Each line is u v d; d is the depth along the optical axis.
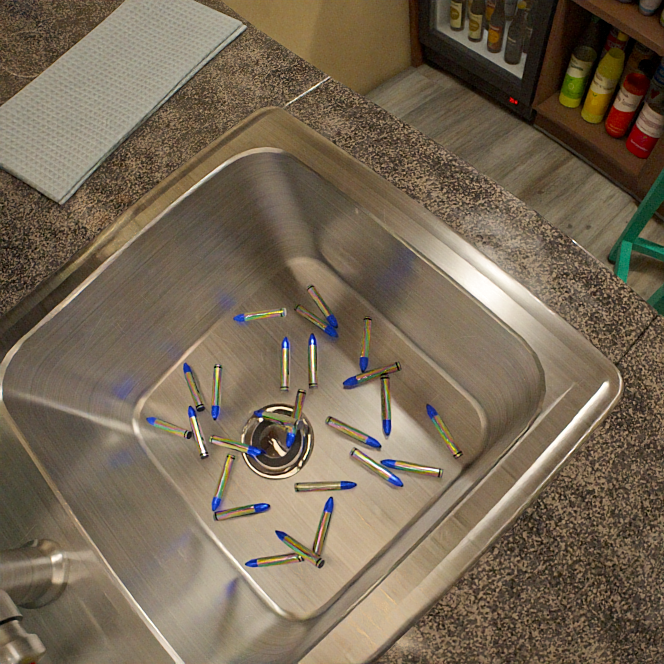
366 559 0.449
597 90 1.230
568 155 1.473
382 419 0.474
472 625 0.277
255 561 0.438
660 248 1.223
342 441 0.478
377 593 0.280
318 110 0.380
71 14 0.419
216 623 0.338
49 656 0.266
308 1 1.118
